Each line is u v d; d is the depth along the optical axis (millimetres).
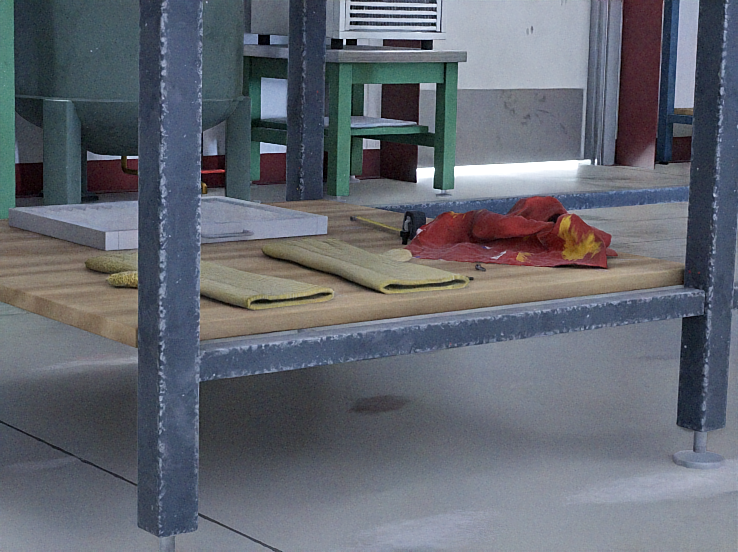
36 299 1801
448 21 5661
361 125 4899
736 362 2739
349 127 4716
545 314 1909
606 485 2015
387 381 2539
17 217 2316
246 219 2325
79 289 1846
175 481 1632
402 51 4769
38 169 4767
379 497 1944
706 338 2072
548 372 2629
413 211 2288
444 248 2207
